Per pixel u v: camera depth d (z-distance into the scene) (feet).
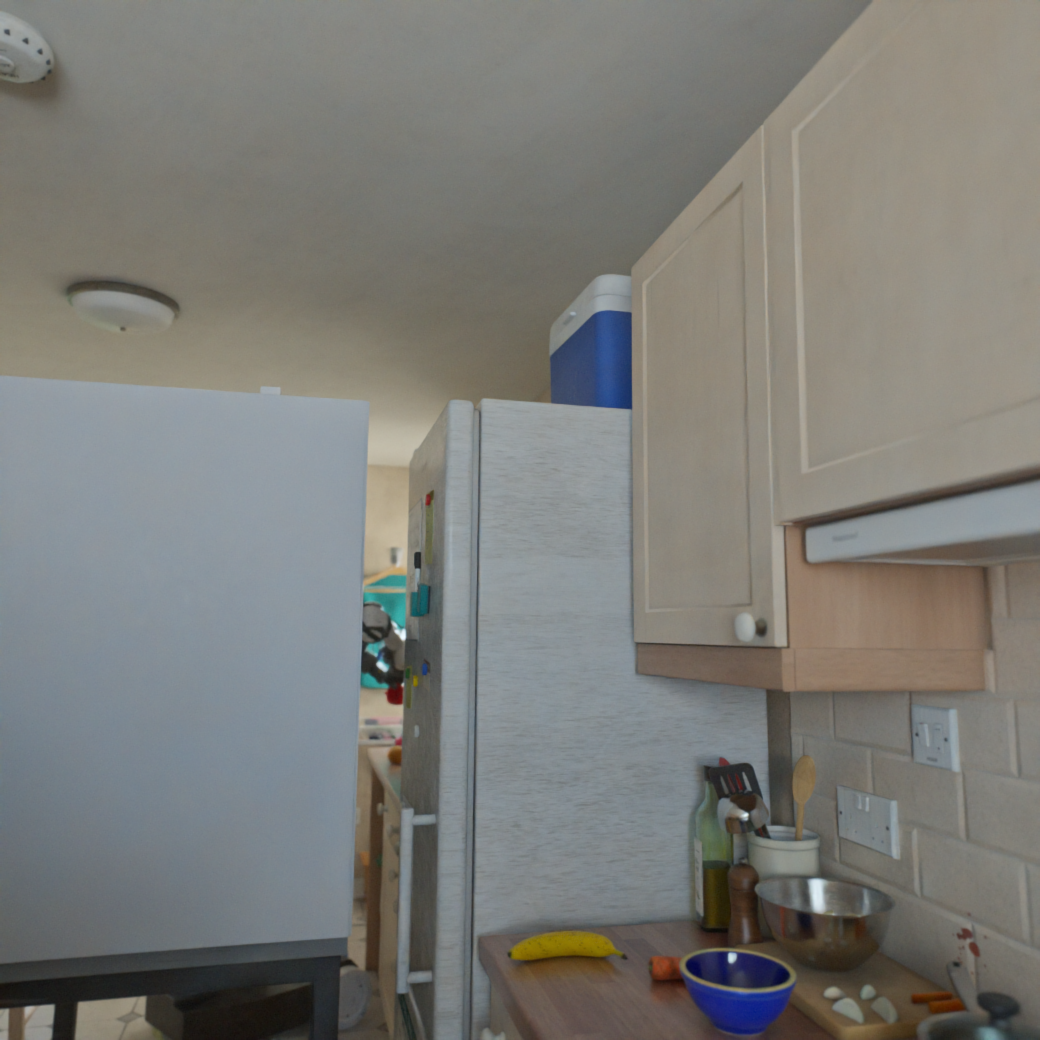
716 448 4.361
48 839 4.793
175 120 5.545
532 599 5.303
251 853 5.009
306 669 5.201
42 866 4.771
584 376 6.413
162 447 5.177
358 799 15.880
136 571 5.060
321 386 11.433
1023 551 3.324
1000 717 3.848
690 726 5.449
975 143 2.743
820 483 3.441
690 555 4.602
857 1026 3.651
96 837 4.845
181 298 8.476
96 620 4.980
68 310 8.835
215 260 7.603
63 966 4.752
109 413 5.135
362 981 10.656
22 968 4.710
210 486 5.210
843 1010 3.769
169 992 4.878
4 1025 10.598
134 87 5.220
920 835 4.304
